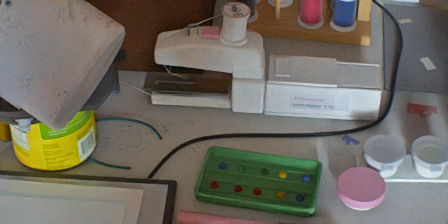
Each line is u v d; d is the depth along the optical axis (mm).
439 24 917
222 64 779
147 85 813
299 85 782
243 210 716
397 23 893
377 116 796
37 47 421
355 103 787
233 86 787
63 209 704
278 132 788
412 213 713
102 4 804
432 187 736
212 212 714
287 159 750
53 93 425
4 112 503
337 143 778
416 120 802
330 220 708
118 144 775
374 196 708
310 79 783
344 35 884
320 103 790
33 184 725
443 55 875
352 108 791
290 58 806
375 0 903
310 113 800
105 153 766
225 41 768
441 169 737
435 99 825
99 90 630
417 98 826
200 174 733
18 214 699
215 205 720
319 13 884
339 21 882
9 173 738
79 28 428
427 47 885
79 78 422
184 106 815
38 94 428
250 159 757
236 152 757
